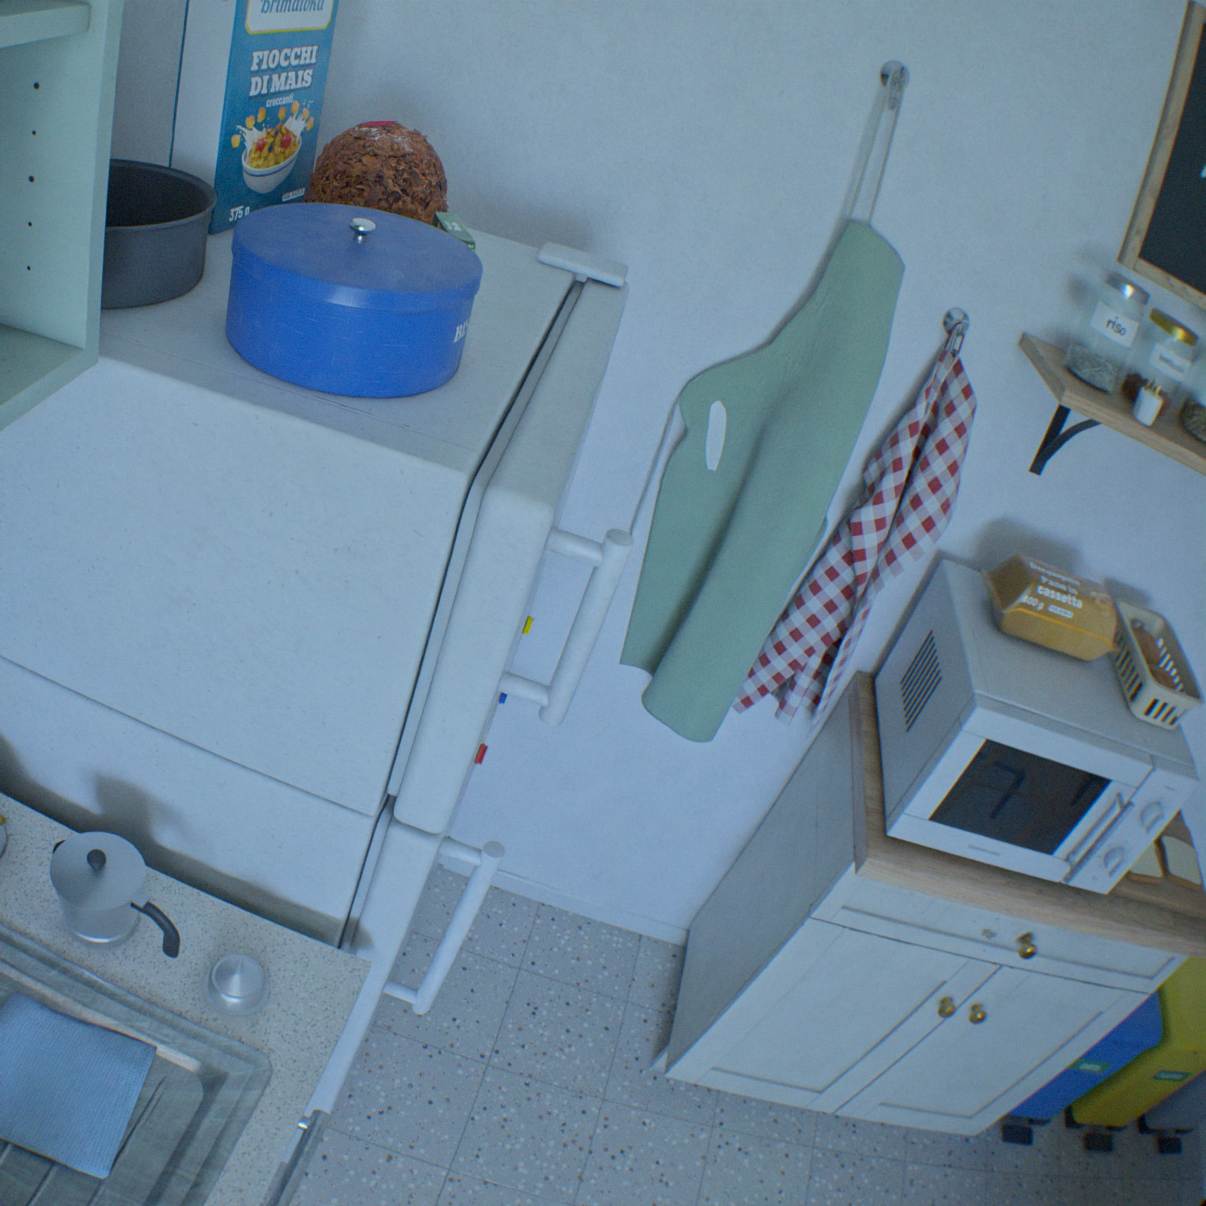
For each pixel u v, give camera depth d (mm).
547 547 714
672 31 1175
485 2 1247
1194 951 996
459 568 720
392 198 987
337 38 1347
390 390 740
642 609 1614
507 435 760
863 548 1301
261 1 880
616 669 1692
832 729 1519
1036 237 1092
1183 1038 1221
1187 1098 1288
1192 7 810
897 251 1192
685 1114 1599
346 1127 1540
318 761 856
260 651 816
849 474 1370
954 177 1109
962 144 1083
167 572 812
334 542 734
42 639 918
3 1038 756
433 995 1047
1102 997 1140
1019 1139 1437
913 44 1049
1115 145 977
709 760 1711
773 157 1204
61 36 552
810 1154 1503
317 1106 1242
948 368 1185
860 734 1372
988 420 1240
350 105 1391
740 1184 1455
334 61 1366
